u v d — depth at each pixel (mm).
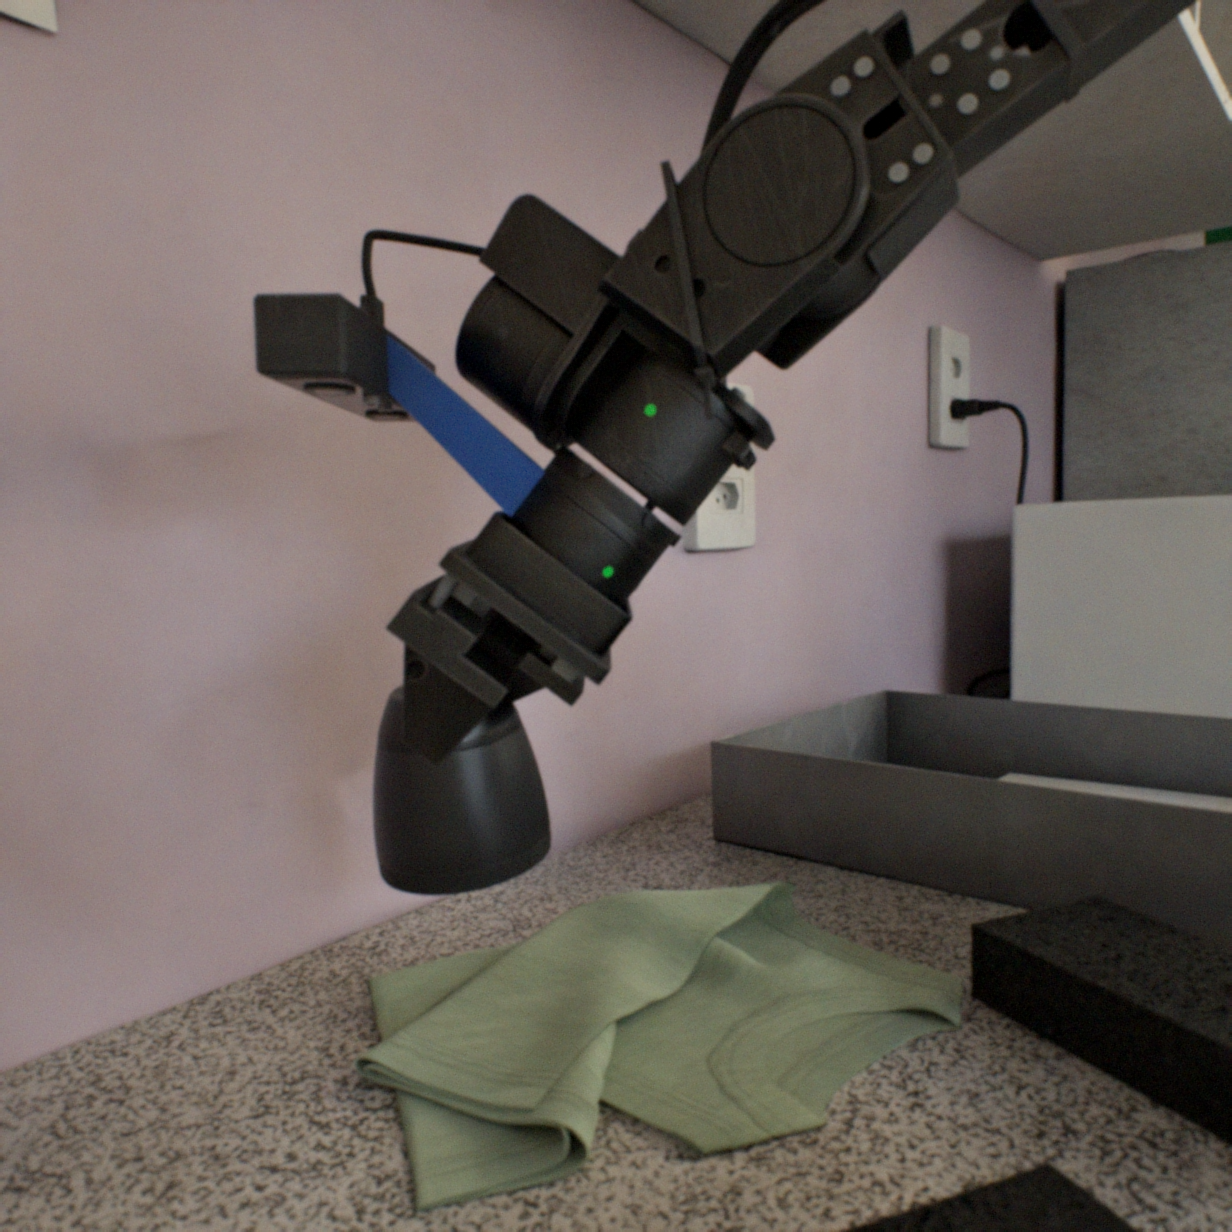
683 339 334
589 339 363
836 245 312
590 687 653
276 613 473
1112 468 1373
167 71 427
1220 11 968
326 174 488
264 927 474
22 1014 394
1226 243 1269
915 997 414
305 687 487
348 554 503
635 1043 385
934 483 1096
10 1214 302
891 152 314
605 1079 361
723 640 777
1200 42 767
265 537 468
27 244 387
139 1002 430
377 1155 325
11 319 383
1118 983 361
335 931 505
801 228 315
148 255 423
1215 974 366
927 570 1090
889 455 1004
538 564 346
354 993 441
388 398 378
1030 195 1074
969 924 498
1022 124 336
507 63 580
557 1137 327
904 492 1036
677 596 727
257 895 471
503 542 345
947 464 1123
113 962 421
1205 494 1307
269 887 476
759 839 617
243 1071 379
